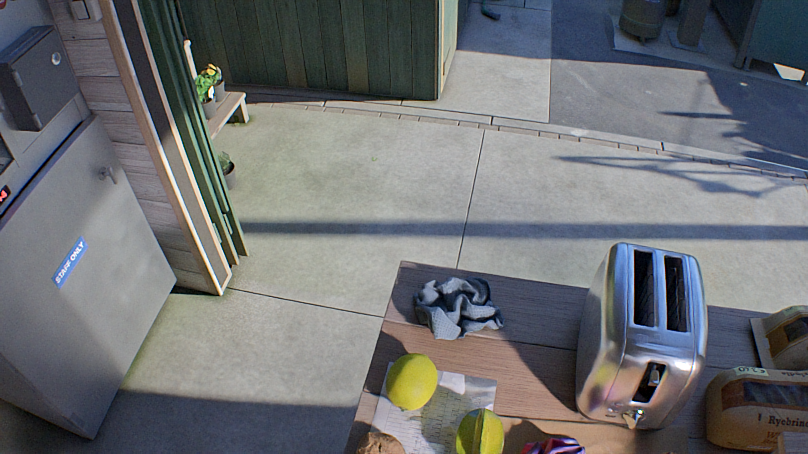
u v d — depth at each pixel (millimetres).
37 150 1200
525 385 854
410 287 995
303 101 2872
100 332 1502
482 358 891
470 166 2465
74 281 1366
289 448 1594
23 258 1158
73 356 1379
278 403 1700
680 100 2856
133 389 1721
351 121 2722
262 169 2490
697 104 2833
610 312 727
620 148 2554
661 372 684
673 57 3205
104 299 1511
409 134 2636
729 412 712
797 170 2448
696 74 3067
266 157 2549
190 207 1703
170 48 1410
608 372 701
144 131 1440
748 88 2984
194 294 2005
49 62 1089
